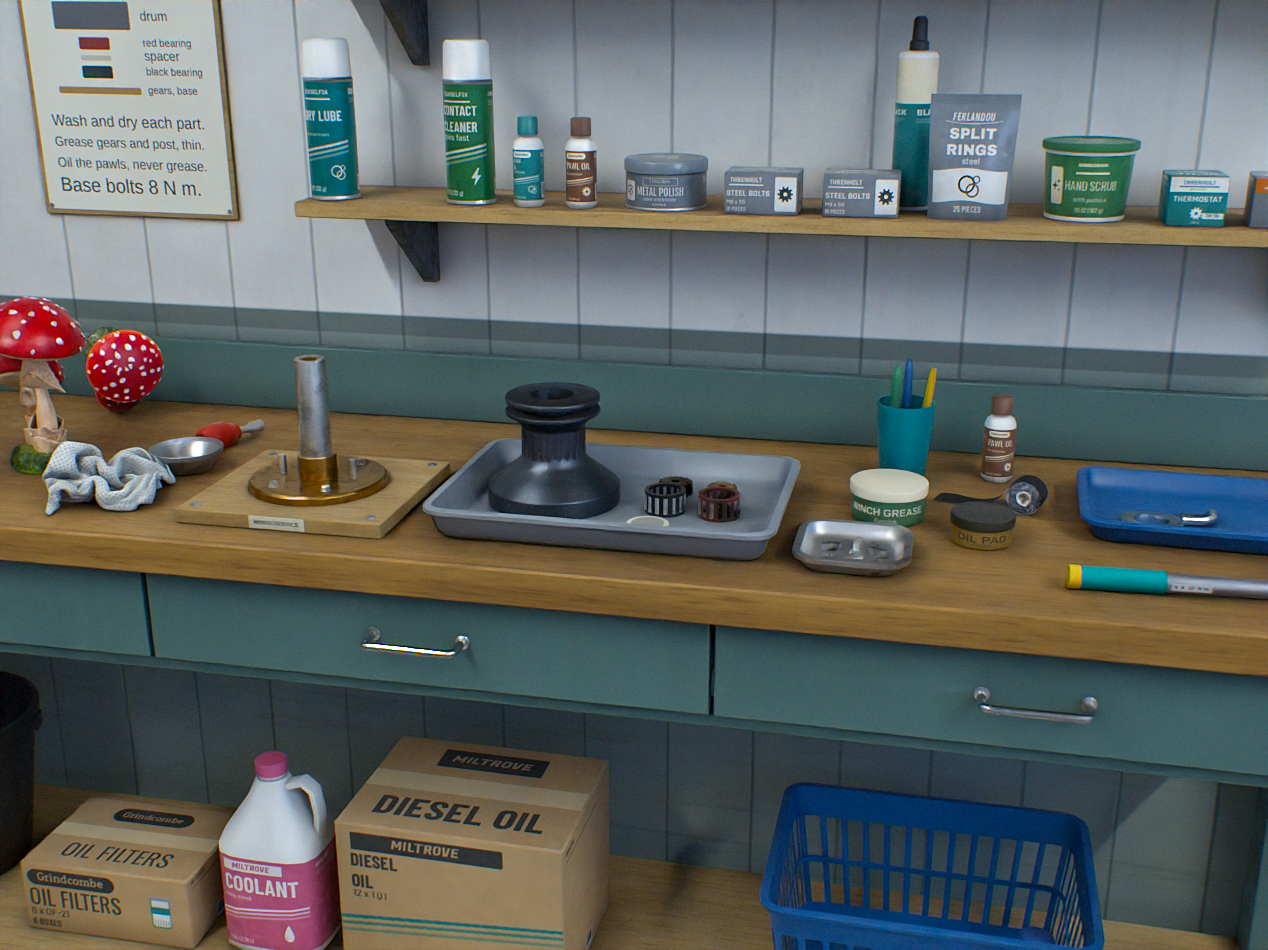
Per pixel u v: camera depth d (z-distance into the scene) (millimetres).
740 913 2130
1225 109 1783
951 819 2017
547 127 1977
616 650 1610
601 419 2069
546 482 1710
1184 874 2118
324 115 1858
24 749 2210
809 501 1779
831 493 1808
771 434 2019
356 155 1901
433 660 1668
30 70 2114
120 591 1735
